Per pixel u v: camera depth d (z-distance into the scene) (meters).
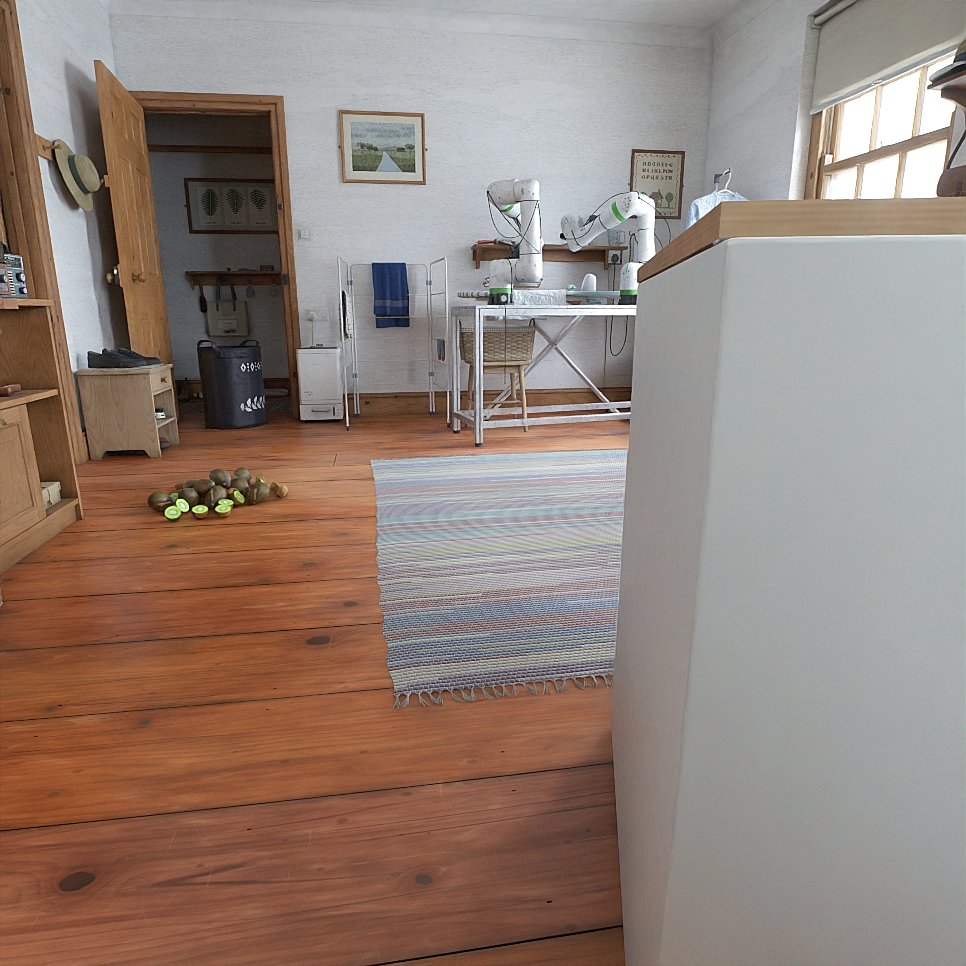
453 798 0.977
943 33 2.709
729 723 0.418
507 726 1.148
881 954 0.446
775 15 3.720
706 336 0.390
